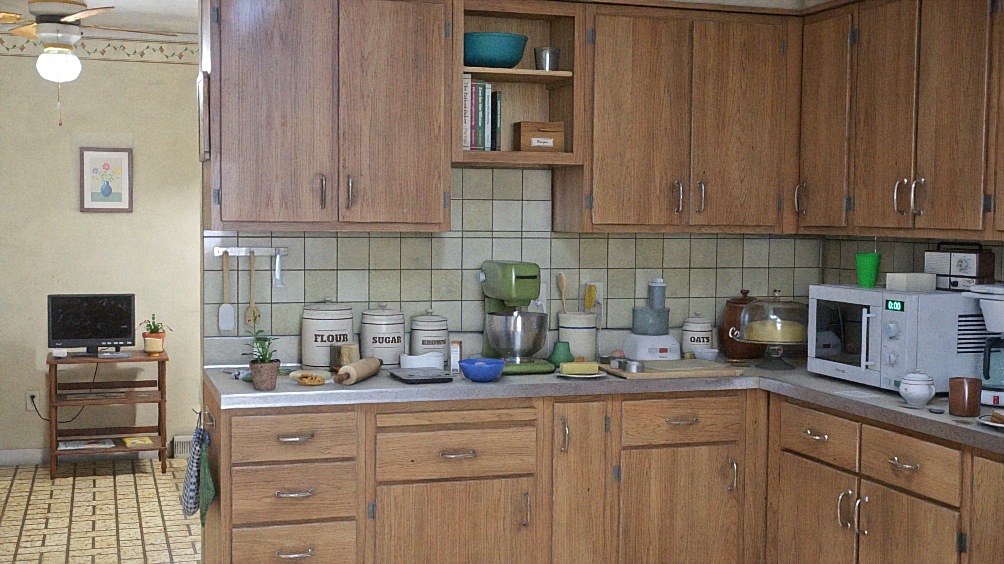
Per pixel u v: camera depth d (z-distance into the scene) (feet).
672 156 13.922
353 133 12.801
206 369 13.350
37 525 18.549
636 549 12.999
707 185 14.076
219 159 12.454
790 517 12.803
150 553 17.082
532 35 14.417
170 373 23.628
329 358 13.225
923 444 10.728
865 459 11.540
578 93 13.589
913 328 11.694
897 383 11.799
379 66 12.843
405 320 14.141
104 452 21.821
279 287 13.679
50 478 21.617
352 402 11.913
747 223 14.261
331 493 11.966
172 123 23.373
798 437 12.640
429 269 14.208
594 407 12.758
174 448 23.525
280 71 12.537
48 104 22.688
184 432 23.773
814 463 12.364
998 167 11.218
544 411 12.648
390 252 14.040
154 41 23.187
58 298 21.945
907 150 12.468
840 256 15.422
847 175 13.526
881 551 11.320
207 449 13.137
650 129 13.820
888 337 11.948
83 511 19.423
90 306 22.117
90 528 18.394
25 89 22.555
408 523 12.220
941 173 11.971
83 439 22.816
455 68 13.147
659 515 13.058
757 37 14.160
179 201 23.494
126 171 23.122
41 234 22.781
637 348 14.277
